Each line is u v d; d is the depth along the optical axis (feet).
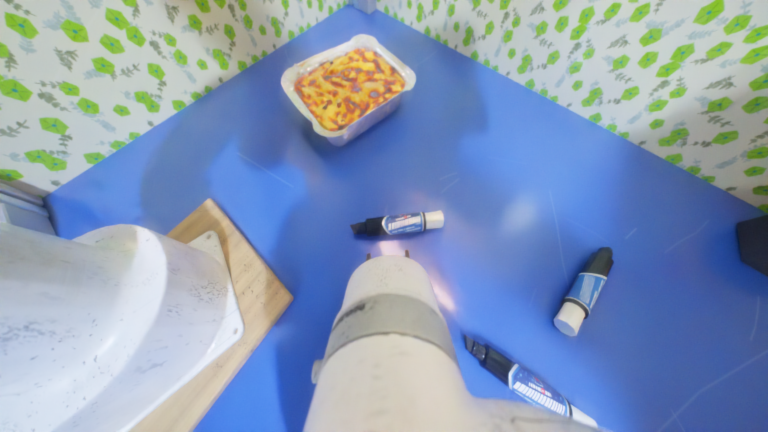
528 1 1.055
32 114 0.756
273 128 1.072
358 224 0.803
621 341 0.719
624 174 1.027
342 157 1.009
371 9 1.586
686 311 0.768
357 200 0.913
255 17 1.182
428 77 1.295
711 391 0.668
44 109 0.772
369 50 1.203
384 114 1.091
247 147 1.014
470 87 1.268
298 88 1.032
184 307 0.517
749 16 0.721
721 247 0.881
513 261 0.823
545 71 1.181
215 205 0.838
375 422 0.177
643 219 0.924
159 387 0.526
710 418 0.639
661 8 0.822
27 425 0.370
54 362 0.362
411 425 0.176
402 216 0.807
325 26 1.500
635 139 1.106
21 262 0.322
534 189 0.971
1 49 0.659
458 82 1.284
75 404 0.384
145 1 0.843
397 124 1.115
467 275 0.794
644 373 0.682
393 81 1.077
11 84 0.699
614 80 1.025
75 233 0.808
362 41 1.191
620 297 0.780
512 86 1.287
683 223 0.923
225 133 1.046
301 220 0.864
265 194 0.909
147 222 0.837
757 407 0.655
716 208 0.963
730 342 0.729
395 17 1.576
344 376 0.222
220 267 0.698
